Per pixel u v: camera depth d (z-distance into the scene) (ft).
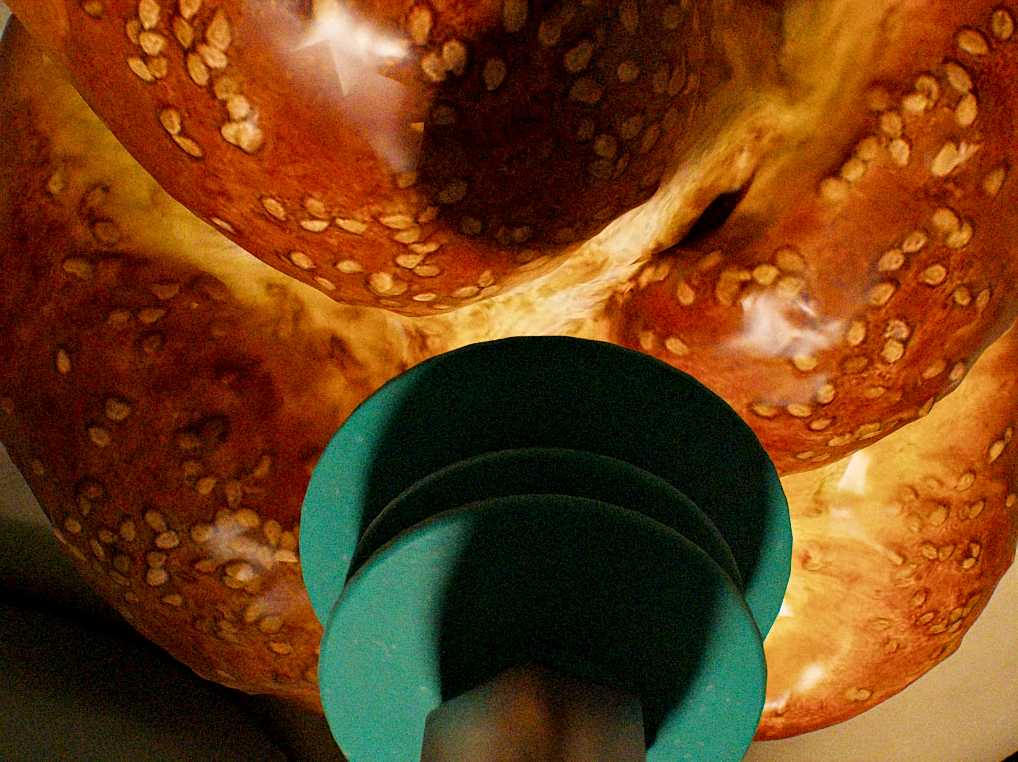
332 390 0.502
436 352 0.517
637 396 0.280
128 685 0.752
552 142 0.392
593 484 0.264
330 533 0.297
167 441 0.478
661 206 0.456
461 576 0.250
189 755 0.764
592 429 0.278
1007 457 0.620
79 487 0.488
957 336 0.455
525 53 0.374
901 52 0.422
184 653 0.526
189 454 0.477
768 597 0.304
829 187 0.428
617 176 0.412
